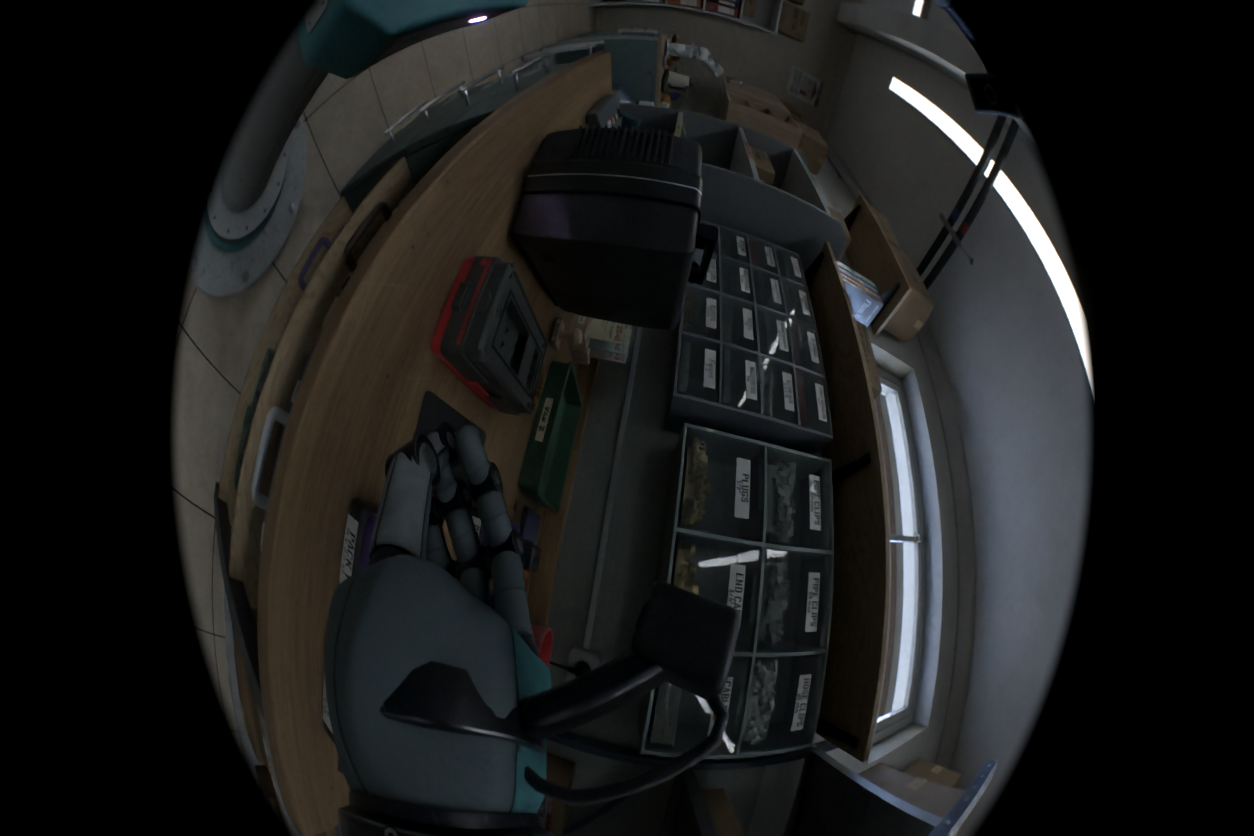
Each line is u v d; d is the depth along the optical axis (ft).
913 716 1.550
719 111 5.569
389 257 0.499
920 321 2.569
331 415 0.398
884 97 2.720
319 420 0.360
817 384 2.090
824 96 5.113
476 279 0.794
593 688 0.176
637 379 2.699
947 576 1.888
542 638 1.499
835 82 4.454
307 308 0.721
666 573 1.739
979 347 1.820
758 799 1.399
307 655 0.245
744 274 2.490
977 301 1.739
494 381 0.919
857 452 1.879
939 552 2.058
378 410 0.566
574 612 2.013
